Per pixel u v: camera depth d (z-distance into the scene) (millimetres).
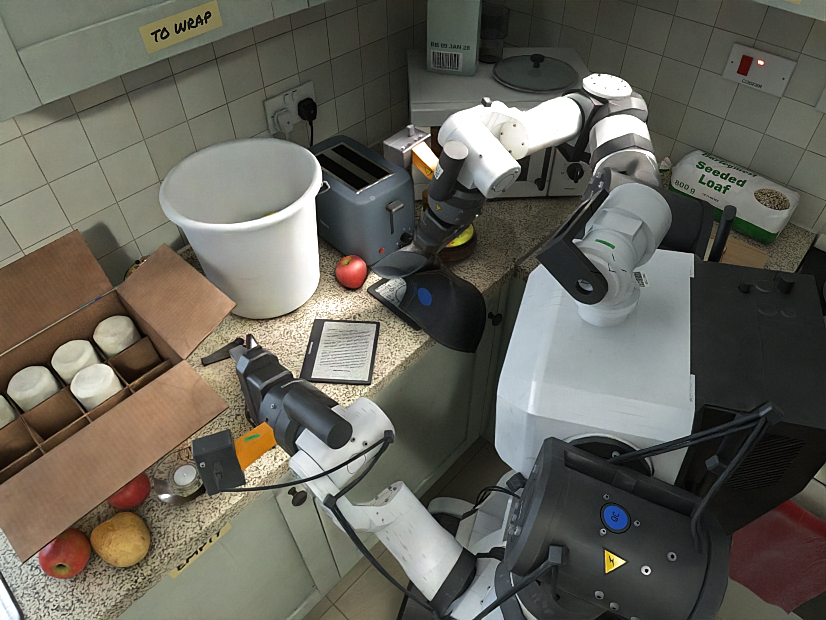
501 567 525
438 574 636
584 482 428
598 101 863
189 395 841
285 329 1144
